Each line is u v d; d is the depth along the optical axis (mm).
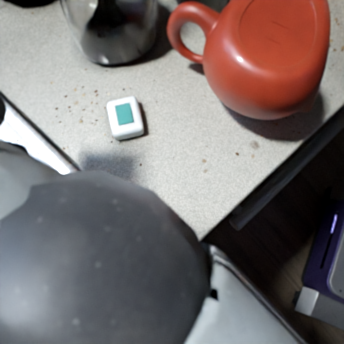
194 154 220
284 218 1109
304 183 1093
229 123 216
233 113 215
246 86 152
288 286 1132
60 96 217
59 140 221
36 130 217
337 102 211
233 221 411
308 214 1104
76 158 222
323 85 209
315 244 1015
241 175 220
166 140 219
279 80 142
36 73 215
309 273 999
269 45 139
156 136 219
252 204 407
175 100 216
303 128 214
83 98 217
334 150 1074
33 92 217
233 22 137
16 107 216
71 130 220
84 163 222
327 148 1074
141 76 214
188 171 221
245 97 160
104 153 221
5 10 210
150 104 217
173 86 214
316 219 1105
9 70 215
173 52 211
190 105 216
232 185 221
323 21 134
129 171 222
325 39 136
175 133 219
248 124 216
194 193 223
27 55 213
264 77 143
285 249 1120
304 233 1112
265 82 145
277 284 1133
